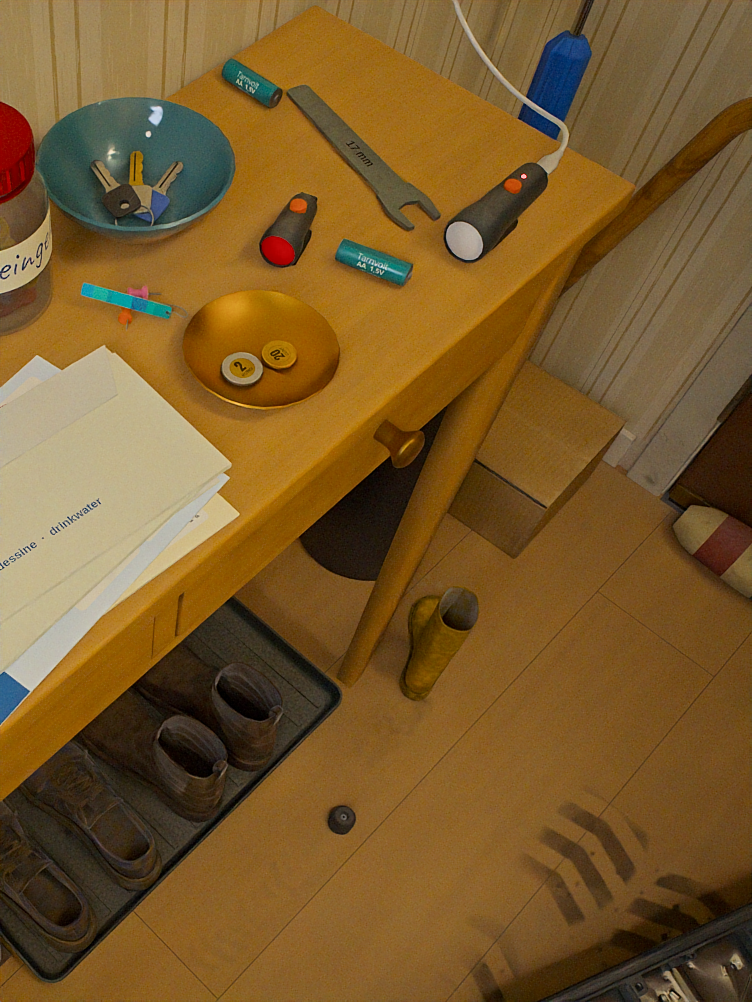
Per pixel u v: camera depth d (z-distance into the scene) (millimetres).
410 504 1064
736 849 1325
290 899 1292
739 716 1415
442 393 761
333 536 1451
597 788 1364
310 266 682
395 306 665
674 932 1275
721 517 1491
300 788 1362
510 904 1290
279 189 718
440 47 1046
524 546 1512
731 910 1288
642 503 1585
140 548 571
